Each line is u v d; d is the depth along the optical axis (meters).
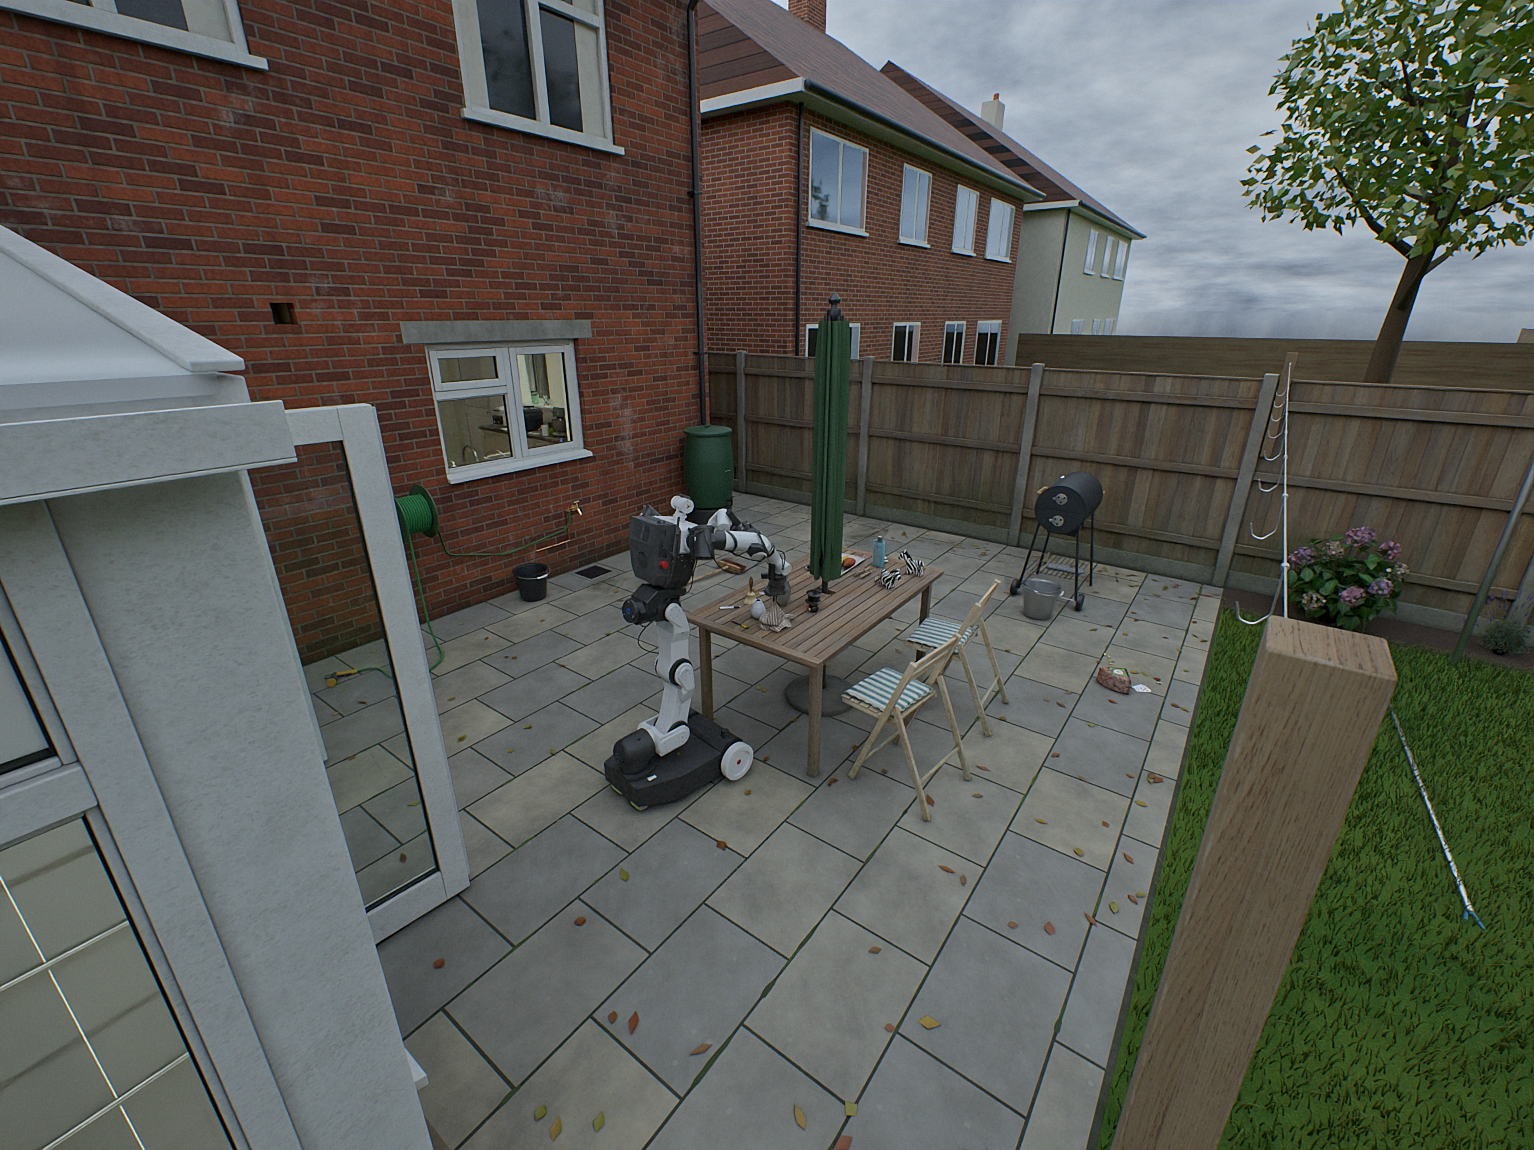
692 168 6.470
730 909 2.764
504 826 3.207
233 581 0.912
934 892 2.848
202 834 0.946
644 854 3.043
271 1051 1.091
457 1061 2.201
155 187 3.566
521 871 2.948
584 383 6.056
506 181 5.087
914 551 6.920
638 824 3.222
